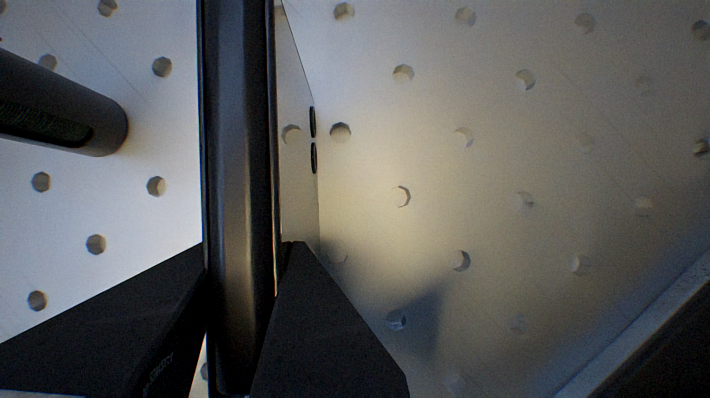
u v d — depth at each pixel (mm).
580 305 209
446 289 210
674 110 210
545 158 210
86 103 178
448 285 210
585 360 209
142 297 76
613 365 194
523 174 210
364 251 211
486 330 210
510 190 210
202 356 212
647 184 209
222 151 87
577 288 209
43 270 213
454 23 212
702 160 209
